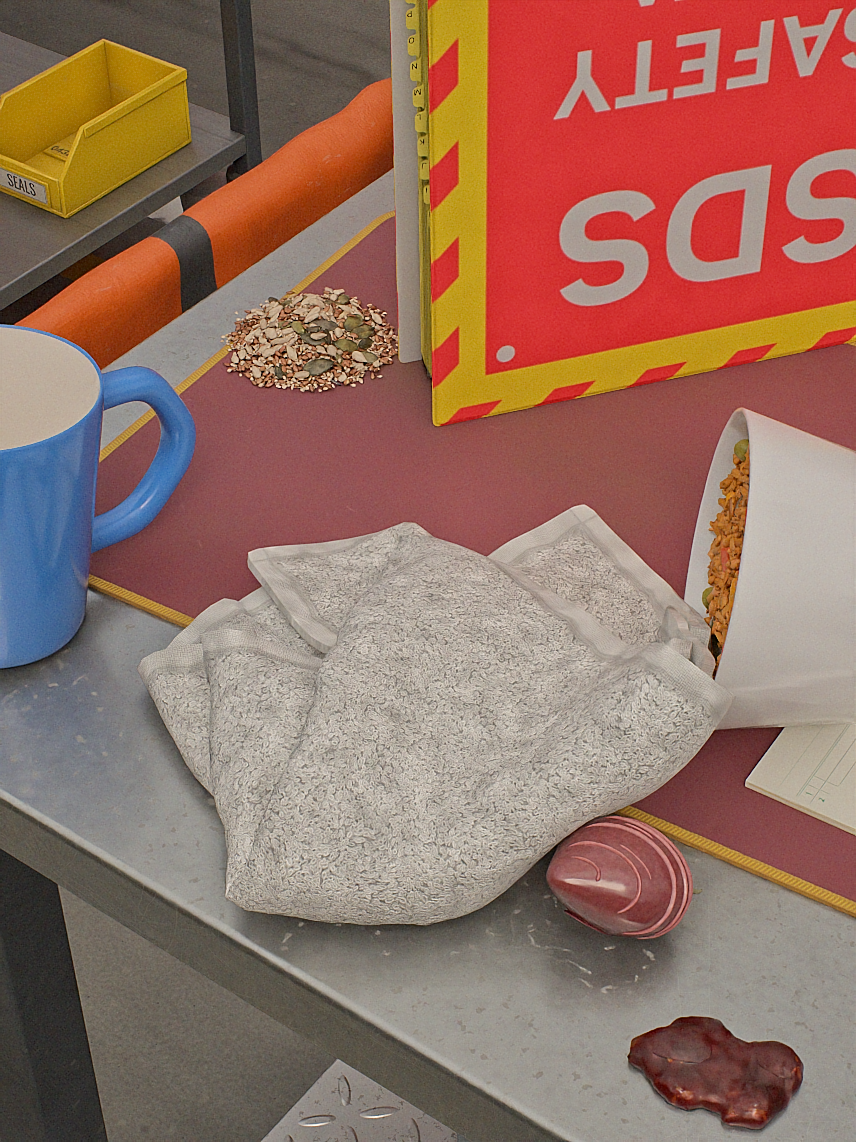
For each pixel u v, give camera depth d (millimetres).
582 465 909
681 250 909
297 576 831
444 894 701
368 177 1158
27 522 765
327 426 932
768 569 708
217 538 875
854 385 950
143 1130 1595
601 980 702
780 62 863
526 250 883
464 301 889
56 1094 1040
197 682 781
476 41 812
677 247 907
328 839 698
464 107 829
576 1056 679
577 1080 672
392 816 703
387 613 764
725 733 786
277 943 716
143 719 798
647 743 699
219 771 736
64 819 760
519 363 920
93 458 779
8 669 820
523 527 878
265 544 872
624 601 835
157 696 784
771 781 762
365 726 721
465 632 761
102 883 755
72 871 765
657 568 857
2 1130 1077
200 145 2322
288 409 942
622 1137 656
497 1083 672
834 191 914
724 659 715
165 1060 1643
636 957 709
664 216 894
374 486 900
